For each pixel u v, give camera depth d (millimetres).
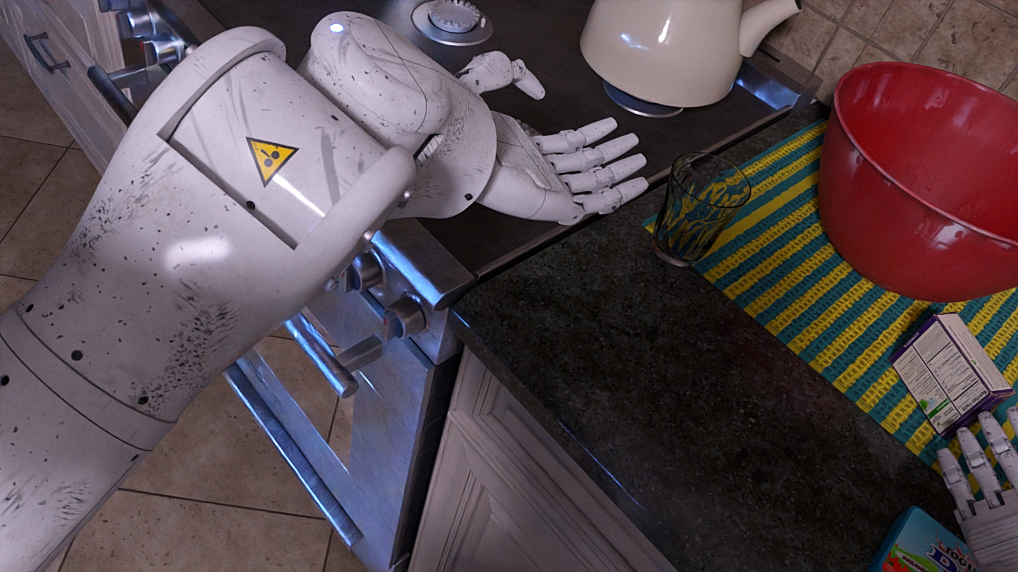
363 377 896
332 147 297
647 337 674
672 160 874
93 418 269
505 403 744
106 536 1339
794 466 608
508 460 783
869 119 823
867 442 637
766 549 554
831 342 706
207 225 278
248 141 287
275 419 1322
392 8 994
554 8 1071
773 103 993
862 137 833
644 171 850
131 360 274
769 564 546
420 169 387
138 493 1402
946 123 822
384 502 1035
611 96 939
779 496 587
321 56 338
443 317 693
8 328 271
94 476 278
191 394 300
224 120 286
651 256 746
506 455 772
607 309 688
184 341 281
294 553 1380
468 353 745
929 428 656
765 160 890
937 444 646
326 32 340
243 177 289
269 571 1350
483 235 736
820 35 968
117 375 272
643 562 660
